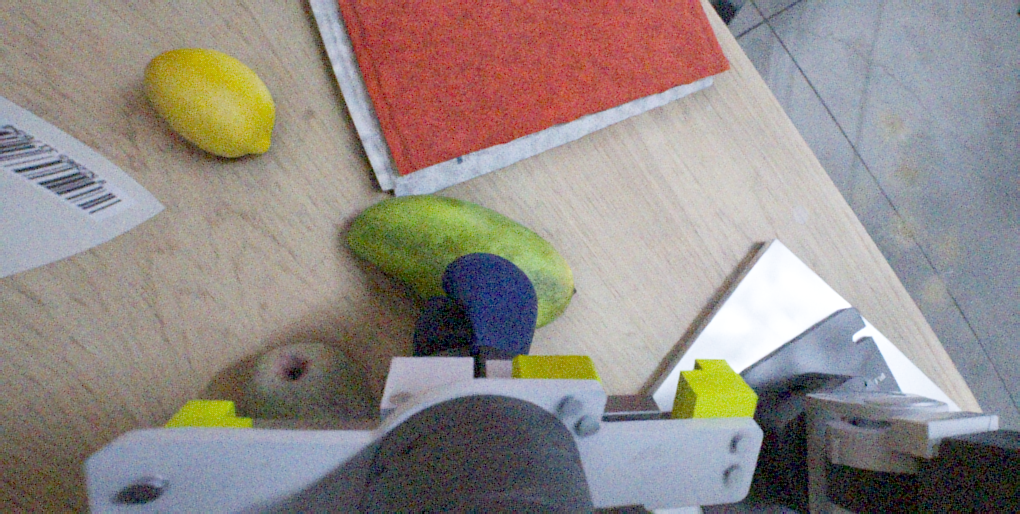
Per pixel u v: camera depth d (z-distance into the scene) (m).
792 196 0.447
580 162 0.409
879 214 1.487
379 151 0.364
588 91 0.392
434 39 0.371
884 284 0.458
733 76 0.445
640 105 0.416
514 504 0.102
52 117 0.337
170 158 0.345
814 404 0.330
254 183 0.357
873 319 0.453
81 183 0.334
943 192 1.543
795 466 0.337
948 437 0.219
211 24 0.359
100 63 0.344
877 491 0.253
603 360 0.399
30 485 0.319
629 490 0.158
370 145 0.363
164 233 0.340
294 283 0.358
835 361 0.413
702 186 0.430
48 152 0.334
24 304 0.325
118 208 0.336
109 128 0.340
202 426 0.131
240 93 0.312
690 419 0.161
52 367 0.323
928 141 1.549
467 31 0.377
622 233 0.412
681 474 0.162
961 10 1.640
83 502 0.321
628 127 0.421
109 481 0.115
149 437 0.115
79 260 0.330
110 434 0.325
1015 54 1.678
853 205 1.471
